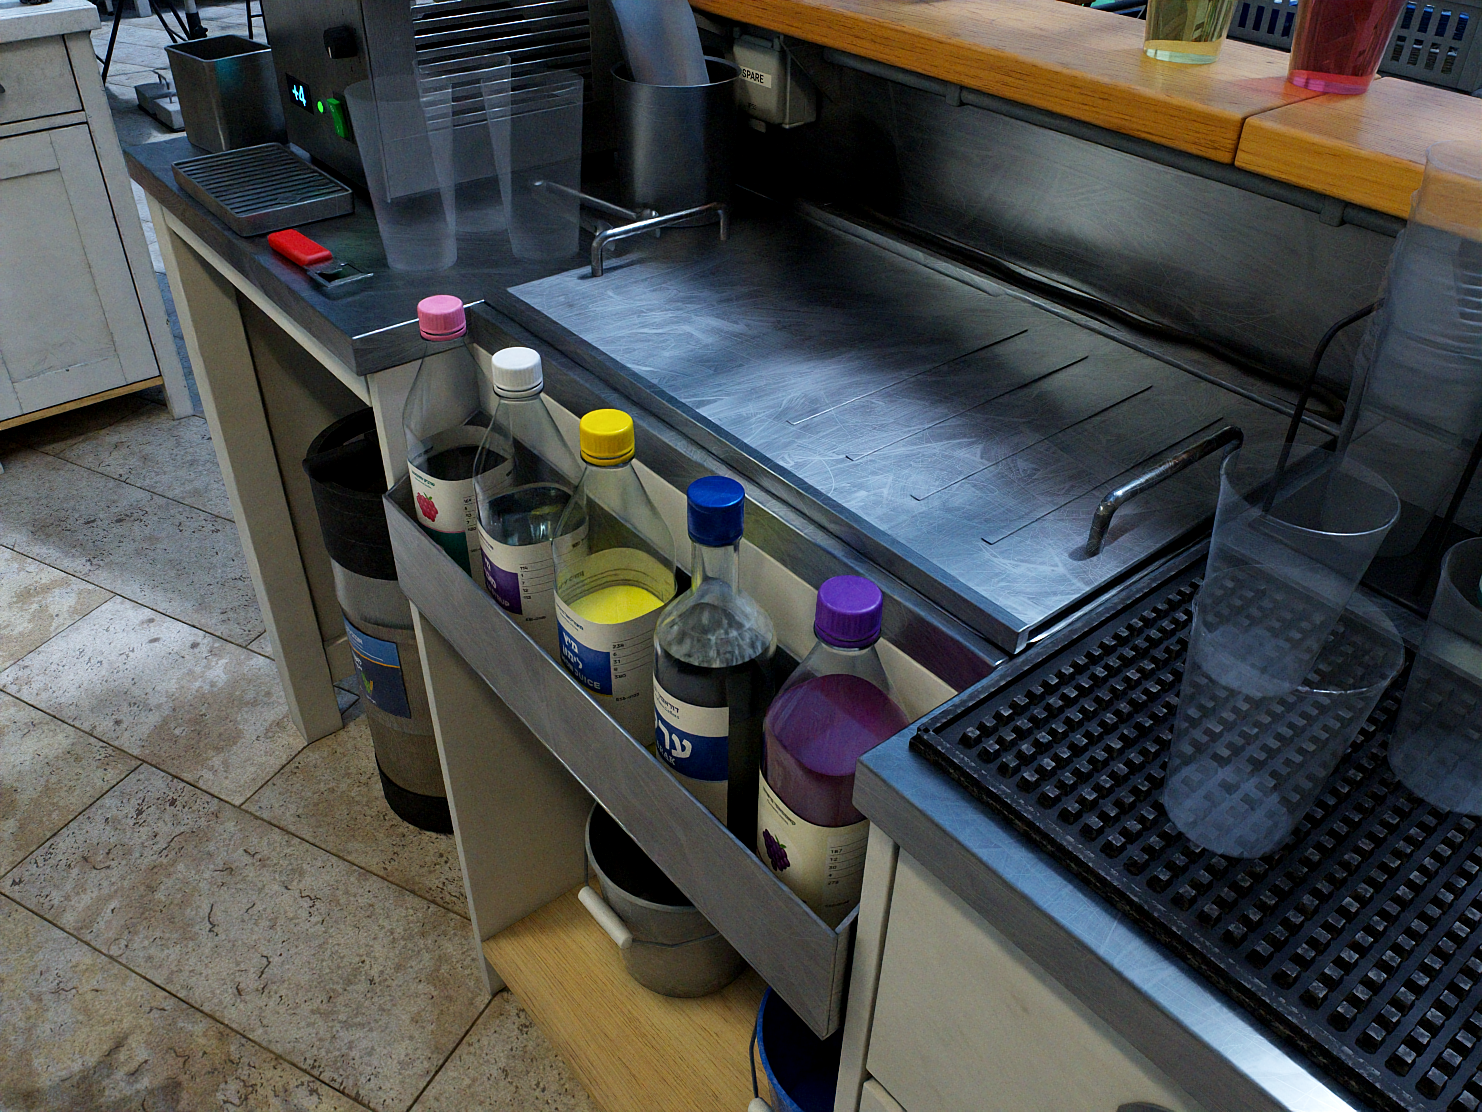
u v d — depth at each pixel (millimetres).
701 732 730
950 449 768
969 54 906
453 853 1629
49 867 1590
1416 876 493
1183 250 922
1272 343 892
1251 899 490
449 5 1070
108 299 2369
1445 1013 445
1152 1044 466
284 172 1173
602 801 850
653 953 1270
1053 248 1019
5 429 2537
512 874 1363
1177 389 843
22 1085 1336
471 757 1226
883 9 995
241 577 2126
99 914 1531
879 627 612
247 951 1492
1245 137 759
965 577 656
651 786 769
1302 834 514
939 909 578
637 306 955
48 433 2526
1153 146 881
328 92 1139
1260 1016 448
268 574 1605
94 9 2095
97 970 1463
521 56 1139
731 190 1128
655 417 822
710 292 980
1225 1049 439
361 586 1410
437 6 1063
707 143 1073
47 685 1884
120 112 4495
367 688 1534
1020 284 1022
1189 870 502
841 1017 709
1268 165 754
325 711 1781
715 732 729
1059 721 567
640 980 1335
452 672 1151
